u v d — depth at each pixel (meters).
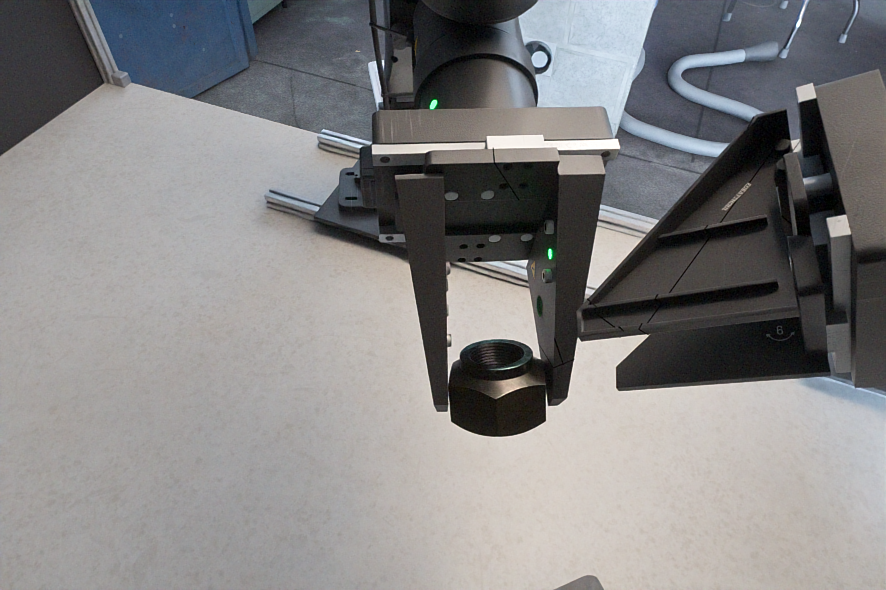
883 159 0.177
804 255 0.196
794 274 0.196
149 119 0.897
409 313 0.676
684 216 0.226
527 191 0.246
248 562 0.502
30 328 0.648
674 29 2.665
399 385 0.616
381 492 0.544
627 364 0.264
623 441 0.583
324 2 2.736
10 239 0.732
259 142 0.868
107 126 0.883
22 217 0.756
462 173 0.233
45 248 0.724
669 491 0.552
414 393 0.610
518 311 0.682
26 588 0.485
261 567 0.500
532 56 1.887
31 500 0.530
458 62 0.269
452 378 0.257
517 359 0.268
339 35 2.547
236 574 0.496
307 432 0.579
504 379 0.246
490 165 0.230
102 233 0.742
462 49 0.269
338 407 0.598
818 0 2.895
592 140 0.243
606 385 0.623
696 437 0.588
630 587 0.498
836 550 0.522
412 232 0.235
